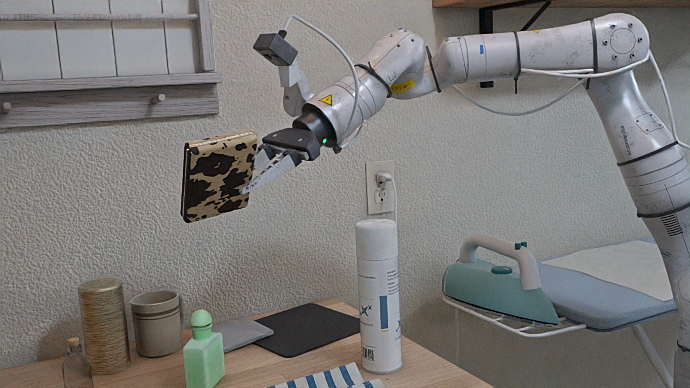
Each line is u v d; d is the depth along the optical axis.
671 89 1.903
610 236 1.865
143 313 1.173
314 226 1.441
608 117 1.069
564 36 0.994
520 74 1.019
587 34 0.991
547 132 1.711
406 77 1.004
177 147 1.285
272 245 1.402
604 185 1.829
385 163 1.496
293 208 1.413
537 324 1.297
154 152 1.267
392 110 1.493
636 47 0.992
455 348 1.662
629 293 1.398
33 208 1.184
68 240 1.217
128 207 1.258
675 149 1.023
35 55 1.142
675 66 1.898
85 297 1.109
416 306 1.591
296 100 0.969
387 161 1.498
